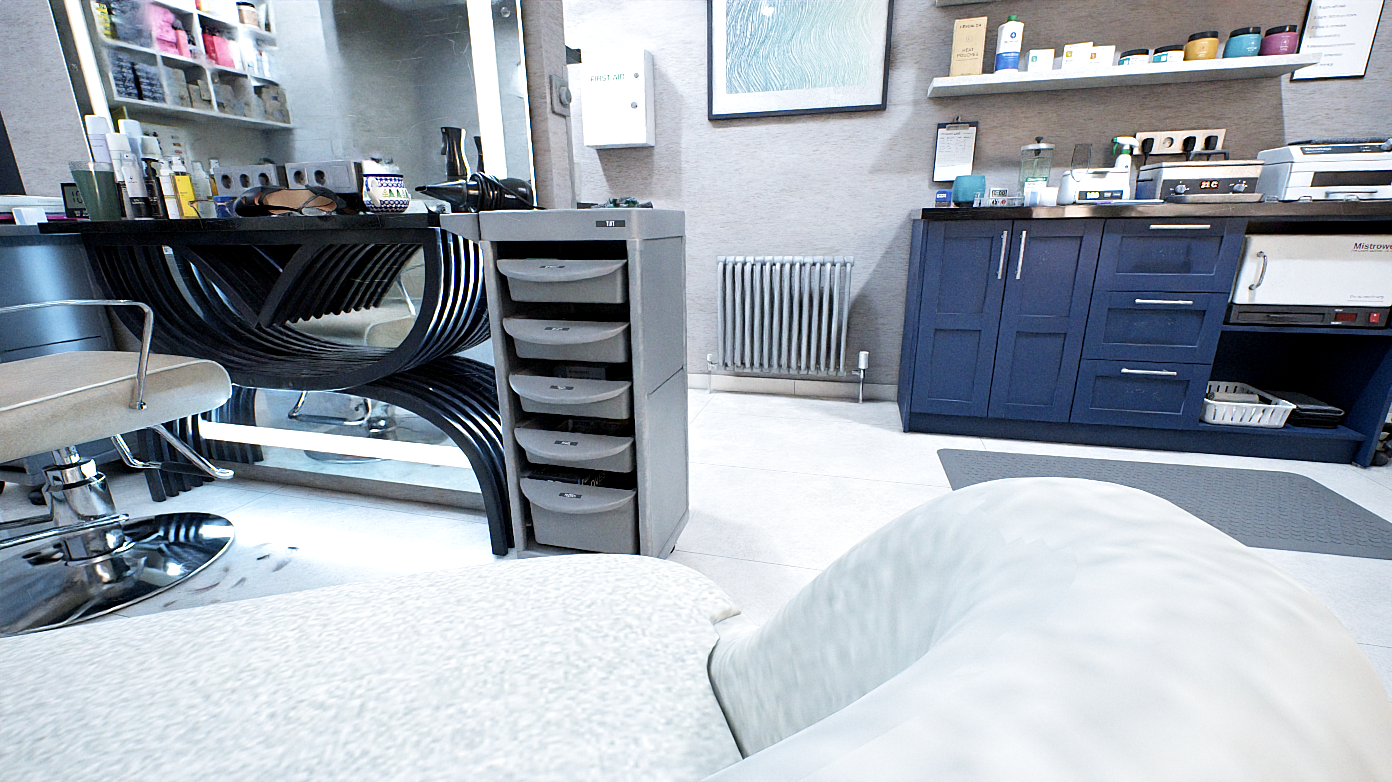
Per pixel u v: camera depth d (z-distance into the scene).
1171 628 0.123
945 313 2.273
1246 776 0.095
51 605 1.368
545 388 1.214
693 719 0.514
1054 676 0.113
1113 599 0.137
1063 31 2.326
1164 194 2.117
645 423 1.210
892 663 0.280
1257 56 2.122
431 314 1.417
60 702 0.520
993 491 0.247
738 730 0.513
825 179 2.713
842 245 2.773
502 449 1.612
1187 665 0.113
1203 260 2.008
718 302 2.865
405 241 1.380
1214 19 2.193
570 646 0.587
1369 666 0.131
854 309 2.839
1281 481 1.948
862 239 2.742
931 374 2.354
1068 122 2.404
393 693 0.525
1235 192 2.060
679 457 1.485
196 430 2.023
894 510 1.814
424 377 1.666
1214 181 2.067
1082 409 2.235
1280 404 2.149
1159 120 2.322
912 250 2.571
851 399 2.936
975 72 2.318
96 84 1.752
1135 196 2.413
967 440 2.375
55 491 1.439
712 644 0.608
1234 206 1.922
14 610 1.352
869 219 2.710
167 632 0.619
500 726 0.491
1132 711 0.103
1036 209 2.076
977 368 2.295
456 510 1.853
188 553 1.584
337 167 1.577
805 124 2.671
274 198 1.558
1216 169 2.060
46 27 1.782
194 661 0.569
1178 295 2.050
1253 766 0.096
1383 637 1.236
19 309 1.159
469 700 0.517
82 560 1.490
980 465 2.116
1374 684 0.125
